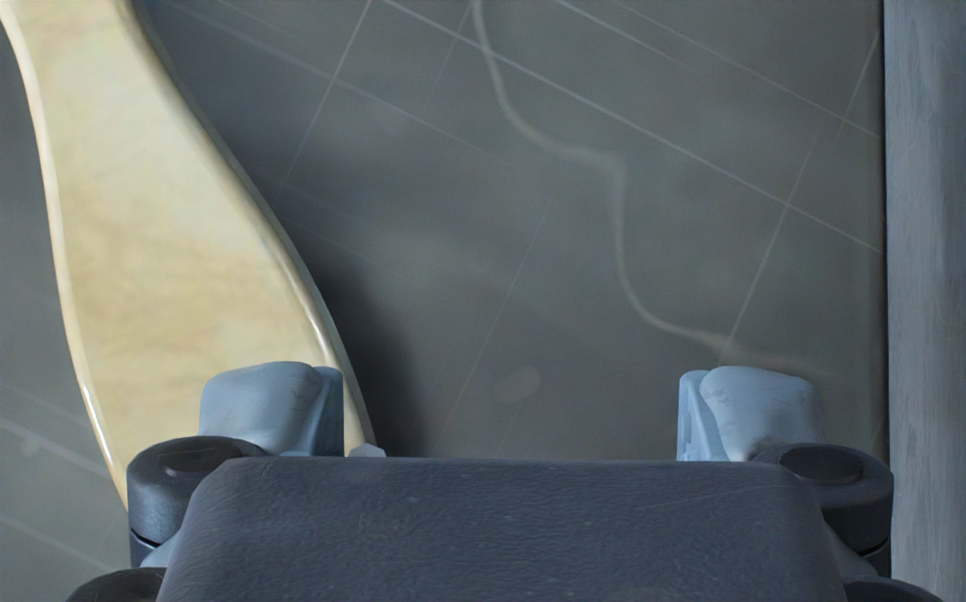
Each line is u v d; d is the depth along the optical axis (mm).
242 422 201
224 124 326
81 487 330
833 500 186
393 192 324
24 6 291
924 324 373
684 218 321
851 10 318
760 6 319
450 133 323
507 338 324
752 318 321
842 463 191
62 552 331
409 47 323
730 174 320
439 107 323
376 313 325
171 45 326
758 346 321
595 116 321
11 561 332
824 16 318
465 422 325
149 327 292
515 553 101
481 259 324
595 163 322
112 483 330
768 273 320
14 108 328
